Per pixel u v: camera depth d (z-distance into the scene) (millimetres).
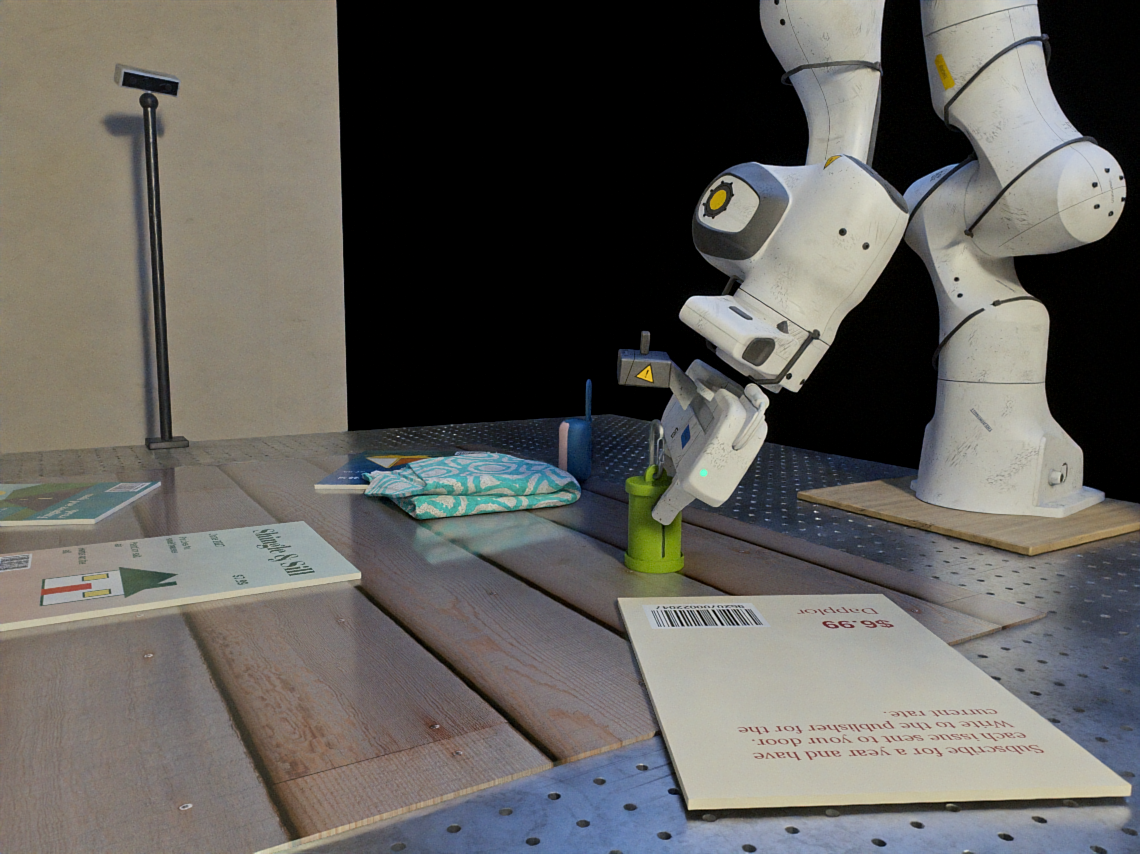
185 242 1624
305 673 528
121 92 1544
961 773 407
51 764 420
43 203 1503
